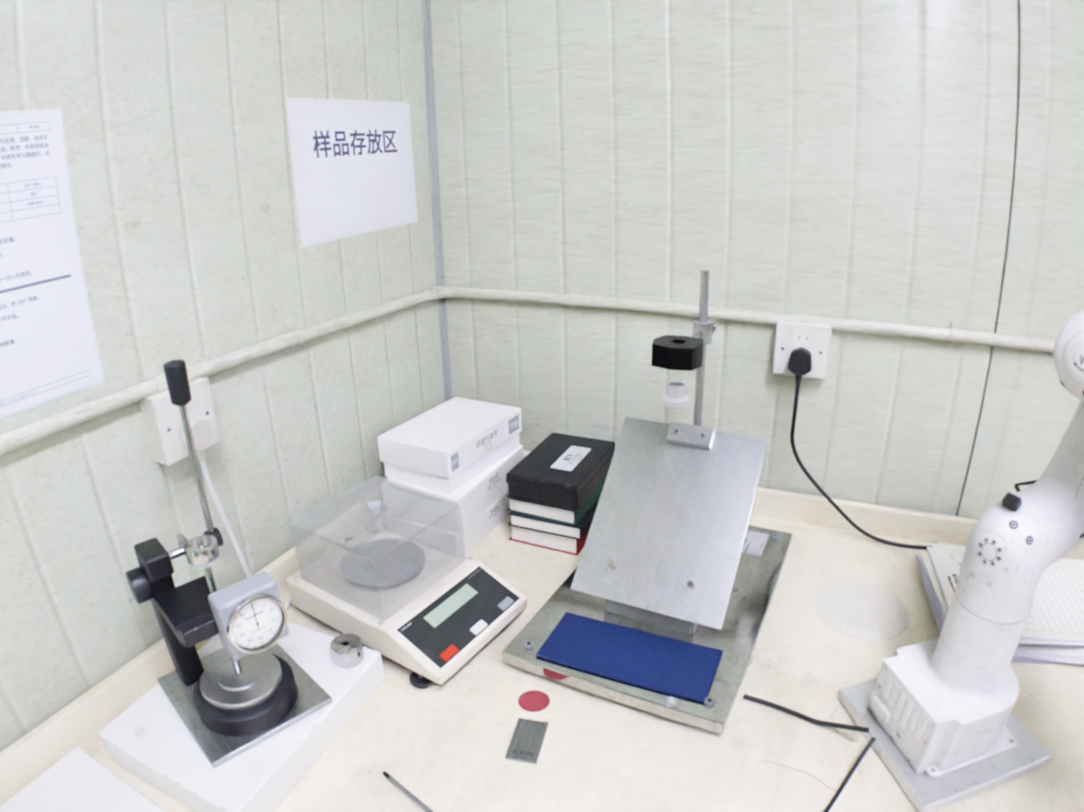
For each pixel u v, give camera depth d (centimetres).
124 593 71.0
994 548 50.8
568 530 101.8
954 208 82.9
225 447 84.1
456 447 99.1
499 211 116.2
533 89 105.6
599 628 80.5
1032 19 68.5
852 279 93.3
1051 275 79.0
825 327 94.5
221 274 79.7
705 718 65.4
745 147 94.0
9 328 55.3
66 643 63.8
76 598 65.0
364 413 110.9
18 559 58.3
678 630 79.5
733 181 96.7
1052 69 69.6
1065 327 42.9
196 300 76.8
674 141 98.6
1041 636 67.2
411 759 65.2
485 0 103.4
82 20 55.4
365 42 96.5
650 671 72.5
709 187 98.7
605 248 109.8
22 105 52.1
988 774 53.4
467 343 128.6
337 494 106.8
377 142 103.4
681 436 85.2
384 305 109.5
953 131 79.4
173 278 73.1
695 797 58.8
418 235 118.1
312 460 100.4
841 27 81.5
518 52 104.3
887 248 89.4
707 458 83.9
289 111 85.0
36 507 60.0
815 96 86.7
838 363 98.5
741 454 82.3
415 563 87.4
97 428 66.2
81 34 55.8
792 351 96.9
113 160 62.9
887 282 91.0
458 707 72.7
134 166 65.5
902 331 90.5
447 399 134.6
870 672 72.6
